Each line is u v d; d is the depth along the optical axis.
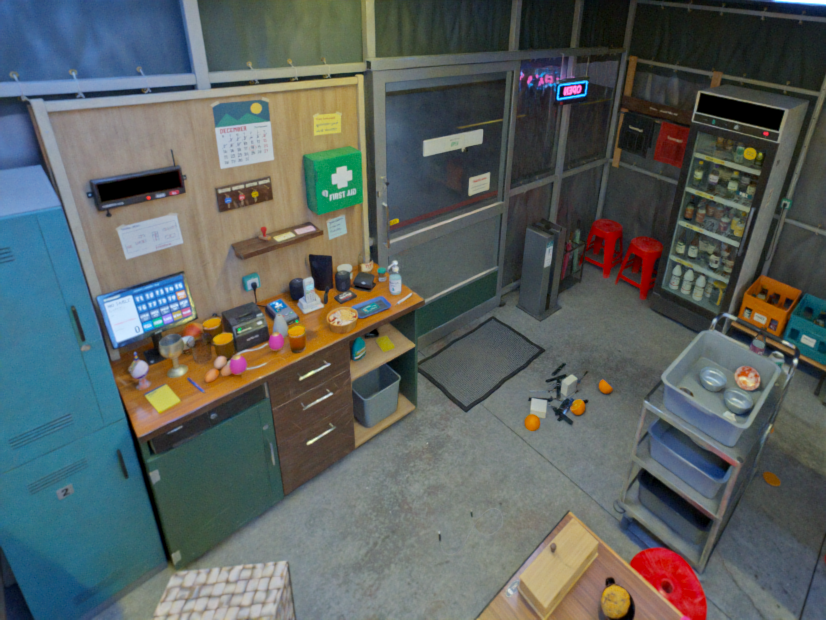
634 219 4.958
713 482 2.098
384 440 2.920
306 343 2.338
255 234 2.460
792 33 3.611
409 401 3.080
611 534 2.521
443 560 2.346
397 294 2.748
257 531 2.402
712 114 3.515
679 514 2.269
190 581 1.479
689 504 2.472
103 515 1.936
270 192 2.434
